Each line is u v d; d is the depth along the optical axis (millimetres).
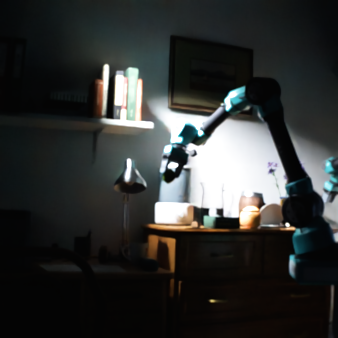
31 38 2248
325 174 2832
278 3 2791
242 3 2696
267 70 2725
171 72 2478
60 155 2272
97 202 2324
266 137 2693
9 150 2184
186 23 2556
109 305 1753
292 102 2775
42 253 1246
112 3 2409
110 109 2248
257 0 2736
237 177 2610
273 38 2757
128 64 2423
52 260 2060
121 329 1731
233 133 2617
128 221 2375
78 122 2073
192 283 1980
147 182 2423
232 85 2612
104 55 2379
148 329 1801
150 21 2480
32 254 1235
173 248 1983
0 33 2192
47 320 2197
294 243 1723
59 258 2135
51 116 2011
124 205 2271
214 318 2008
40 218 2219
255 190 2646
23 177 2202
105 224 2332
